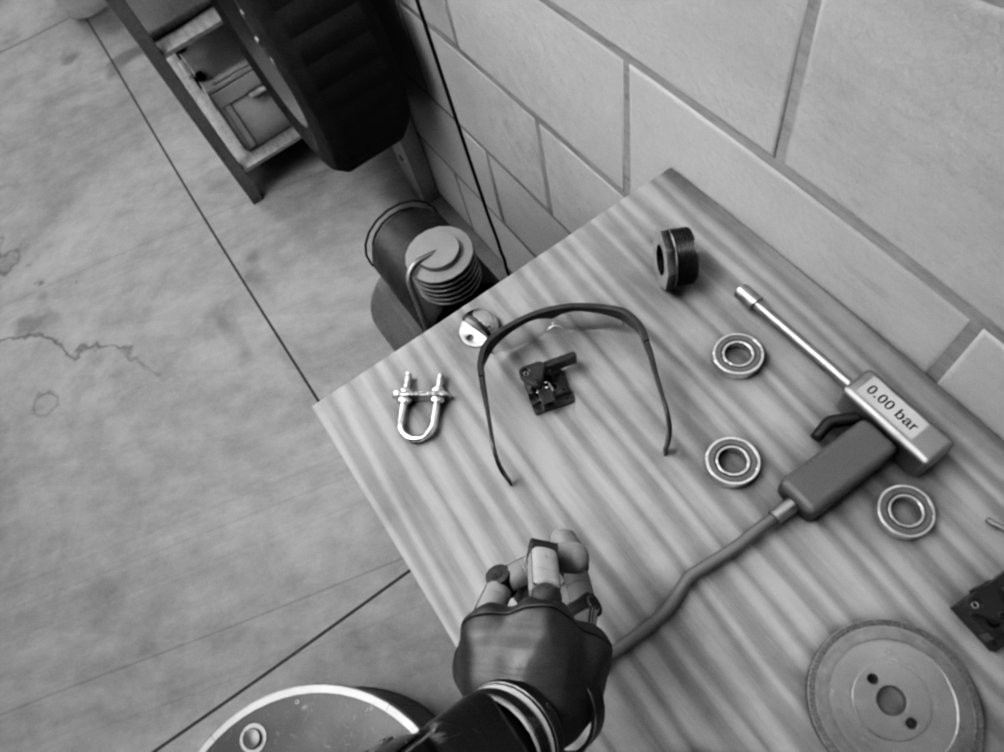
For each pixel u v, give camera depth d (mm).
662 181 782
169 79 1634
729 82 620
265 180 2079
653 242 716
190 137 2243
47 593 1588
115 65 2540
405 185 1963
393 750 284
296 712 1127
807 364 651
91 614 1544
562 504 633
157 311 1921
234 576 1522
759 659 548
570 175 1058
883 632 531
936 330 585
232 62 1797
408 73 1470
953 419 603
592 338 707
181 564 1559
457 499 654
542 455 659
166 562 1568
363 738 1090
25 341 1971
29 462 1770
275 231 1975
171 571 1555
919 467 564
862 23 462
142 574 1565
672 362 678
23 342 1971
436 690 1338
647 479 629
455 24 1083
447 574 624
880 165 528
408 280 1020
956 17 407
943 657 515
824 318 669
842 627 547
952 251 517
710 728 532
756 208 703
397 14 1292
